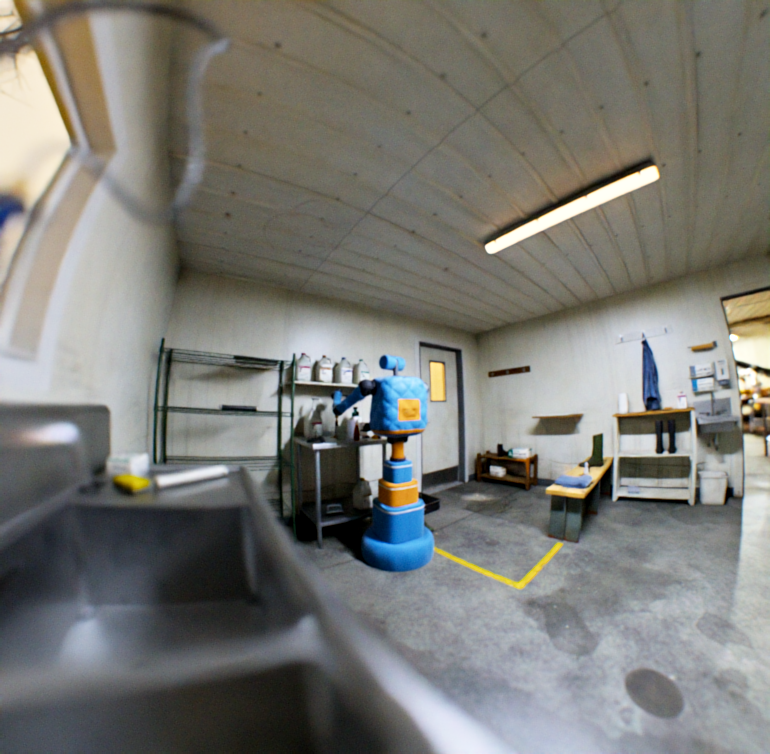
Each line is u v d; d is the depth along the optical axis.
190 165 0.281
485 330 4.179
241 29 0.478
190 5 0.351
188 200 1.293
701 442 1.583
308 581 0.314
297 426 2.481
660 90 0.493
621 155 0.882
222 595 0.535
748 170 0.584
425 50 0.616
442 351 3.973
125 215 0.722
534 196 1.337
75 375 0.556
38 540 0.237
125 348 1.006
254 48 0.551
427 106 0.865
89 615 0.290
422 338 3.622
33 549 0.217
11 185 0.096
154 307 1.439
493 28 0.496
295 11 0.456
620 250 1.706
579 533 1.534
